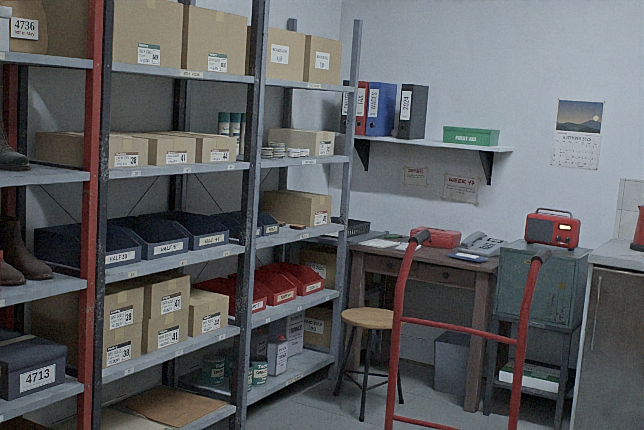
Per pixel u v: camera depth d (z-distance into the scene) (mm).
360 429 3764
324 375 4466
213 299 3429
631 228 4132
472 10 4444
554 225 3954
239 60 3326
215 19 3159
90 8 2569
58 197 3108
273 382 3901
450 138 4332
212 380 3787
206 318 3388
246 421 3764
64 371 2719
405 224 4757
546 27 4258
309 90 4637
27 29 2535
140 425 3262
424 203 4686
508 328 4410
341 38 4851
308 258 4584
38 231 2923
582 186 4242
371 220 4863
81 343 2724
